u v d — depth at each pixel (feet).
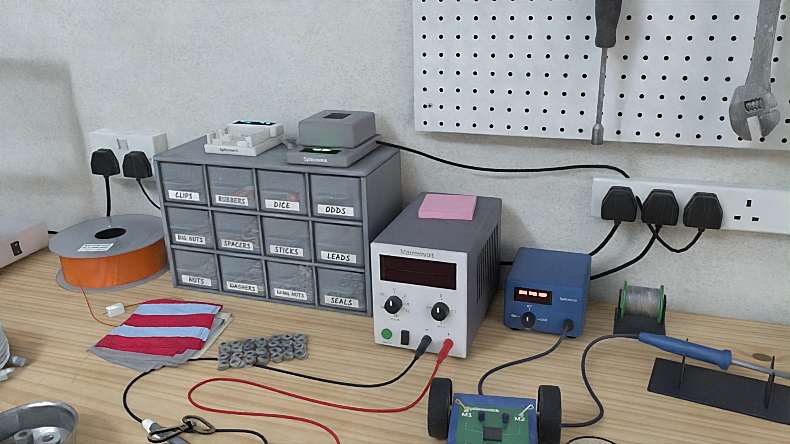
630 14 2.830
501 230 3.516
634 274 3.357
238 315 3.354
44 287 3.720
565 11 2.912
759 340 3.001
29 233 4.072
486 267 3.122
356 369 2.873
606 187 3.152
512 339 3.067
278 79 3.649
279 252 3.343
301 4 3.455
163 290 3.643
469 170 3.460
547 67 3.019
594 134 2.883
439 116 3.269
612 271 3.323
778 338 3.012
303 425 2.529
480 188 3.474
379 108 3.509
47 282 3.780
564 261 3.190
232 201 3.331
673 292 3.322
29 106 4.319
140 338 3.083
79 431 2.533
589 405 2.595
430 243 2.812
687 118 2.896
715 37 2.753
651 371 2.798
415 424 2.516
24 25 4.105
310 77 3.581
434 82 3.219
